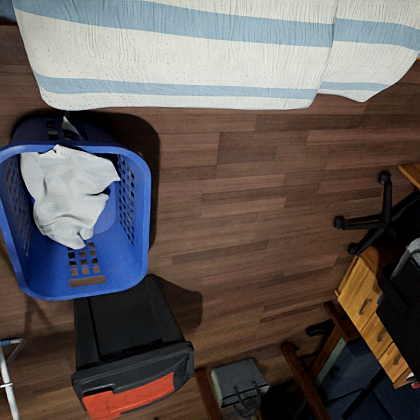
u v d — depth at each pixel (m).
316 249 2.101
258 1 0.567
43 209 1.169
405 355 1.695
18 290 1.442
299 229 1.902
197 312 2.063
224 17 0.562
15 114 1.009
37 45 0.499
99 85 0.581
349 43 0.711
